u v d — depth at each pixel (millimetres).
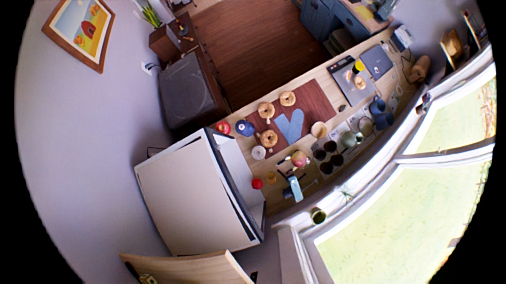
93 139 304
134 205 355
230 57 2010
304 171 744
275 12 2189
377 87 824
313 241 407
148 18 1008
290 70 1873
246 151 805
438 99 429
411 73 801
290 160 769
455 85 266
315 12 1544
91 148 280
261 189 739
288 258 285
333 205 490
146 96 795
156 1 1670
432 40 555
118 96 530
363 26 1026
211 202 378
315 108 830
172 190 395
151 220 386
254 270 292
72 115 226
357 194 483
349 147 680
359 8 989
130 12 817
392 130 671
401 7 738
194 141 438
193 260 157
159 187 399
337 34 1571
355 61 849
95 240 107
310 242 410
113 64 540
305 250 350
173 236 344
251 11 2240
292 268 234
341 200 467
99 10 415
